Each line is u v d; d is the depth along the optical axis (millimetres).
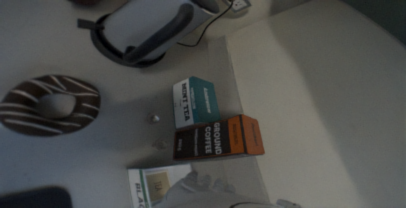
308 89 381
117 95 224
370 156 247
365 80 330
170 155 249
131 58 197
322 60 406
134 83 268
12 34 99
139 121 237
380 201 189
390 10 281
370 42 369
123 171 161
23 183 64
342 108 323
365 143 265
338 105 330
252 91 448
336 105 332
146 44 186
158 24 221
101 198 112
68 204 81
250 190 284
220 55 571
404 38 296
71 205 82
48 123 100
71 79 143
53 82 121
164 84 340
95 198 107
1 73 84
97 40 208
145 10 200
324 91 361
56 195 78
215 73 529
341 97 336
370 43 368
